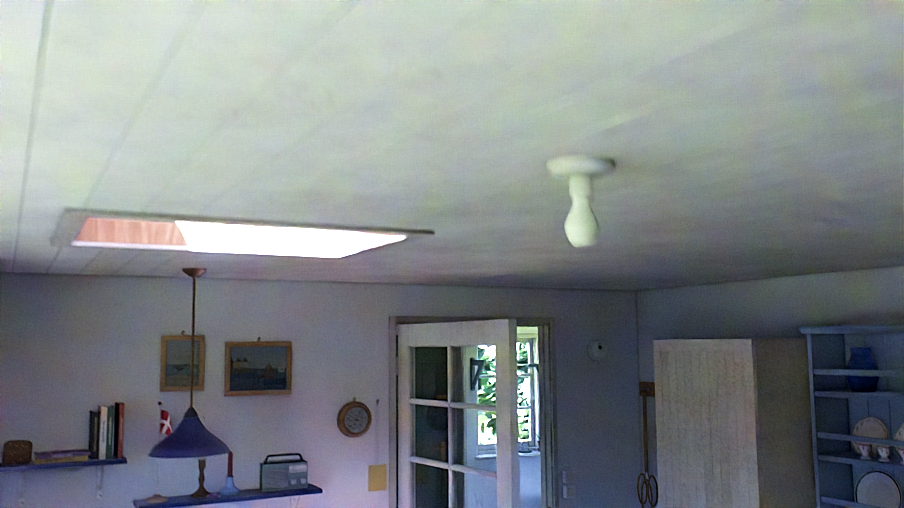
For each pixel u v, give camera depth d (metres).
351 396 4.006
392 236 2.411
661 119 1.177
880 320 3.527
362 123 1.182
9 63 0.928
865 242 2.645
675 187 1.687
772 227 2.285
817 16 0.815
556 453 4.508
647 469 4.662
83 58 0.912
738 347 3.541
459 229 2.260
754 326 4.109
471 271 3.532
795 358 3.591
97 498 3.452
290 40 0.862
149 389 3.585
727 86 1.030
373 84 1.007
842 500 3.411
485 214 2.007
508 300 4.469
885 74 0.994
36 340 3.403
